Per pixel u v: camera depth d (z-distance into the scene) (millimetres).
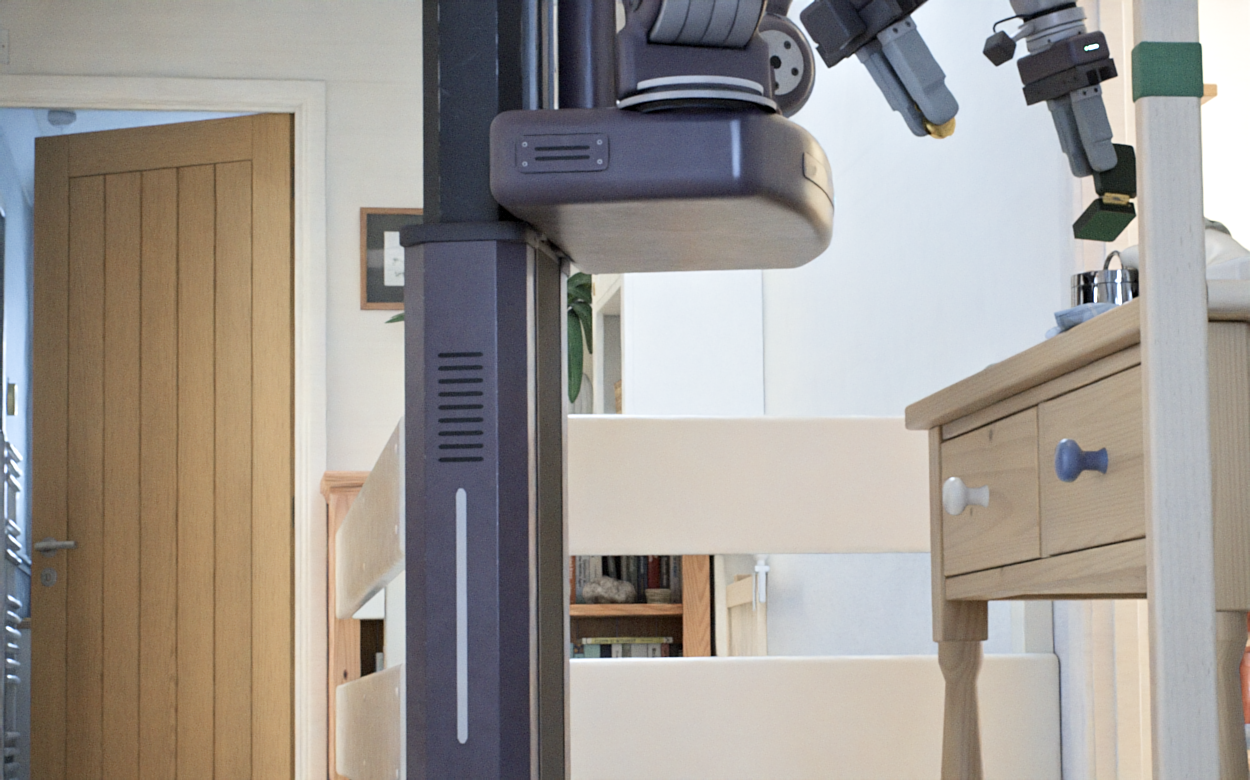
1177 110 1613
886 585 5539
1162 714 1582
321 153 7711
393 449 4387
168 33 7687
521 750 2634
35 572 7952
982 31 4837
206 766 7708
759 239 2777
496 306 2655
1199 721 1584
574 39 2770
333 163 7733
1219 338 2324
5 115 9356
